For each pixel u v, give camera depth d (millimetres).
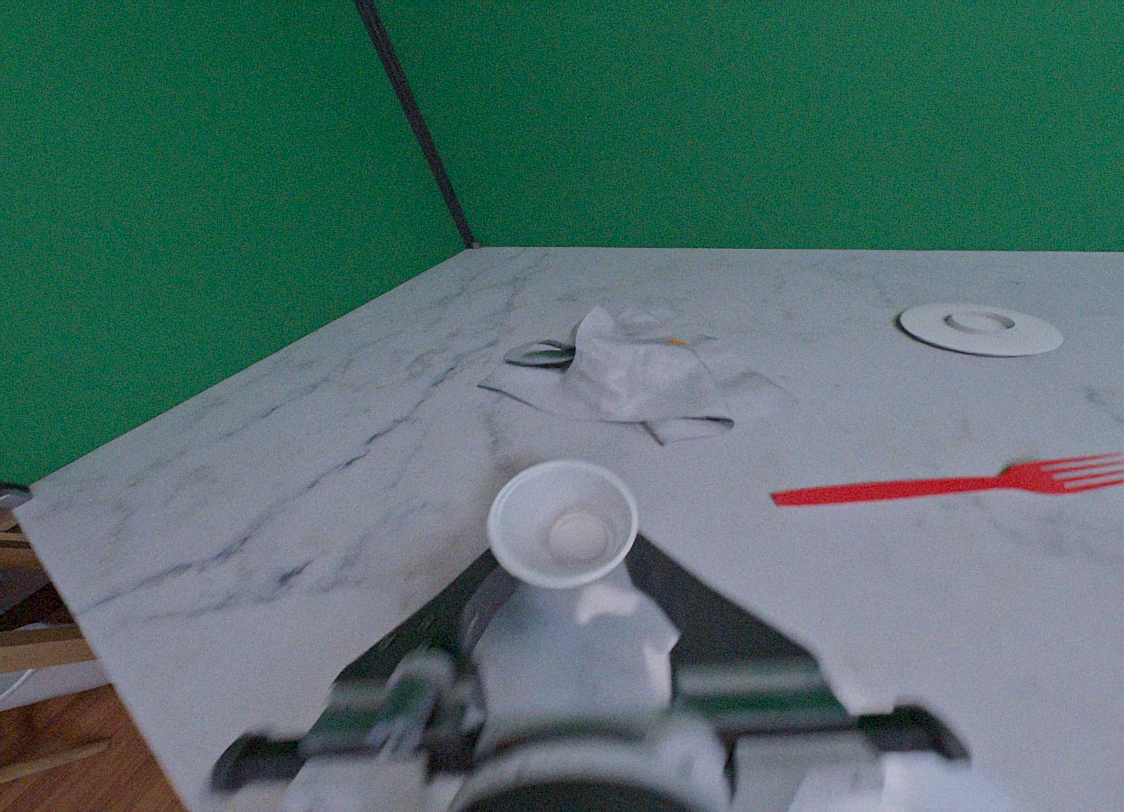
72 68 290
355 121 484
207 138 370
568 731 65
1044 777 126
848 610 172
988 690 145
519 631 187
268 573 235
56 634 615
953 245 427
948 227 413
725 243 537
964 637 158
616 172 507
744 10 330
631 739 65
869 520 203
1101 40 274
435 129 559
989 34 291
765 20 331
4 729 753
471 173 604
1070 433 226
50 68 282
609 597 193
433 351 434
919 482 210
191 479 319
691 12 344
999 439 230
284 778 75
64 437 358
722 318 392
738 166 442
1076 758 129
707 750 61
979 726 138
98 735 719
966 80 316
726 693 80
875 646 161
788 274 448
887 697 148
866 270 426
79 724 739
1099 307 313
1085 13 267
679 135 438
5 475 334
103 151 317
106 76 305
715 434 258
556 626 186
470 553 225
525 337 426
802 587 183
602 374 290
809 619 172
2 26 260
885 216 428
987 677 148
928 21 297
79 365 350
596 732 65
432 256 684
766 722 74
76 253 324
